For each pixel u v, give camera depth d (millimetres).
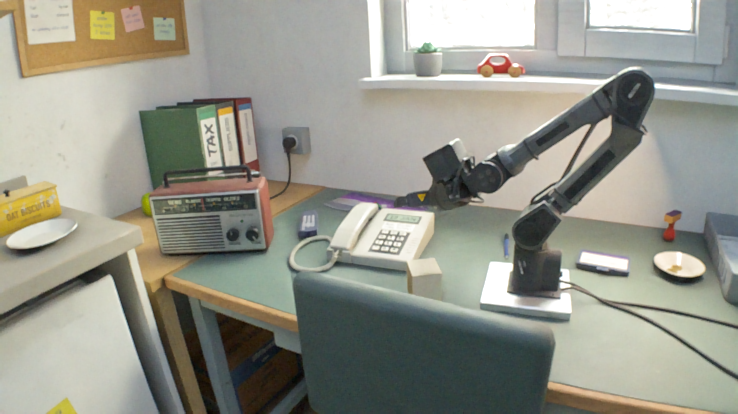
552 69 1156
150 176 1461
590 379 583
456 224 1148
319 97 1425
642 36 998
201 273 965
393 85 1231
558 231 1066
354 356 633
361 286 609
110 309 813
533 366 492
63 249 724
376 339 600
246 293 877
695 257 878
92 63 1193
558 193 704
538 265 761
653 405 517
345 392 672
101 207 1305
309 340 671
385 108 1327
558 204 713
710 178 952
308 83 1427
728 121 891
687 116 938
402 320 565
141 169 1425
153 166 1412
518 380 508
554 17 1106
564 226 1092
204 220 1014
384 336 590
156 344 921
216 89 1631
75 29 1127
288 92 1477
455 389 561
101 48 1215
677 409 502
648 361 598
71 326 737
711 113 906
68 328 731
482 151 1228
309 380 708
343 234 994
